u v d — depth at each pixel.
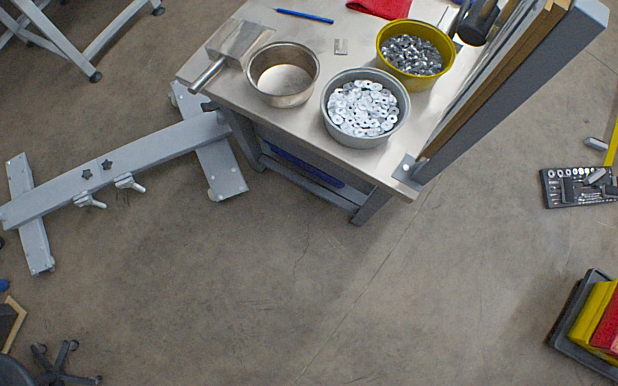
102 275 1.640
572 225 1.660
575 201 1.646
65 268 1.646
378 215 1.680
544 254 1.637
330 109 0.740
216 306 1.616
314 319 1.603
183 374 1.559
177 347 1.582
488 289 1.614
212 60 0.839
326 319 1.603
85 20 1.907
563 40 0.255
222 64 0.796
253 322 1.603
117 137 1.759
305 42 0.845
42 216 1.692
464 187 1.699
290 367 1.565
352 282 1.630
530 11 0.285
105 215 1.691
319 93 0.820
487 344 1.568
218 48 0.840
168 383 1.550
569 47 0.258
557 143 1.737
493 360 1.553
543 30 0.260
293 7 0.865
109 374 1.554
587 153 1.727
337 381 1.552
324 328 1.596
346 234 1.667
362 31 0.850
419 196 1.693
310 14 0.861
